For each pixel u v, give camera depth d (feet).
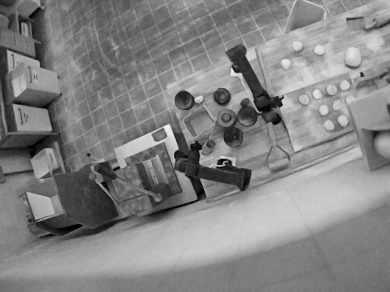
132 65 8.574
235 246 2.083
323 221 1.777
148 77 8.400
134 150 5.604
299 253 1.471
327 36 4.097
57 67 9.715
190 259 2.153
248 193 4.138
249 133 4.622
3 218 7.430
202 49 7.822
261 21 7.230
